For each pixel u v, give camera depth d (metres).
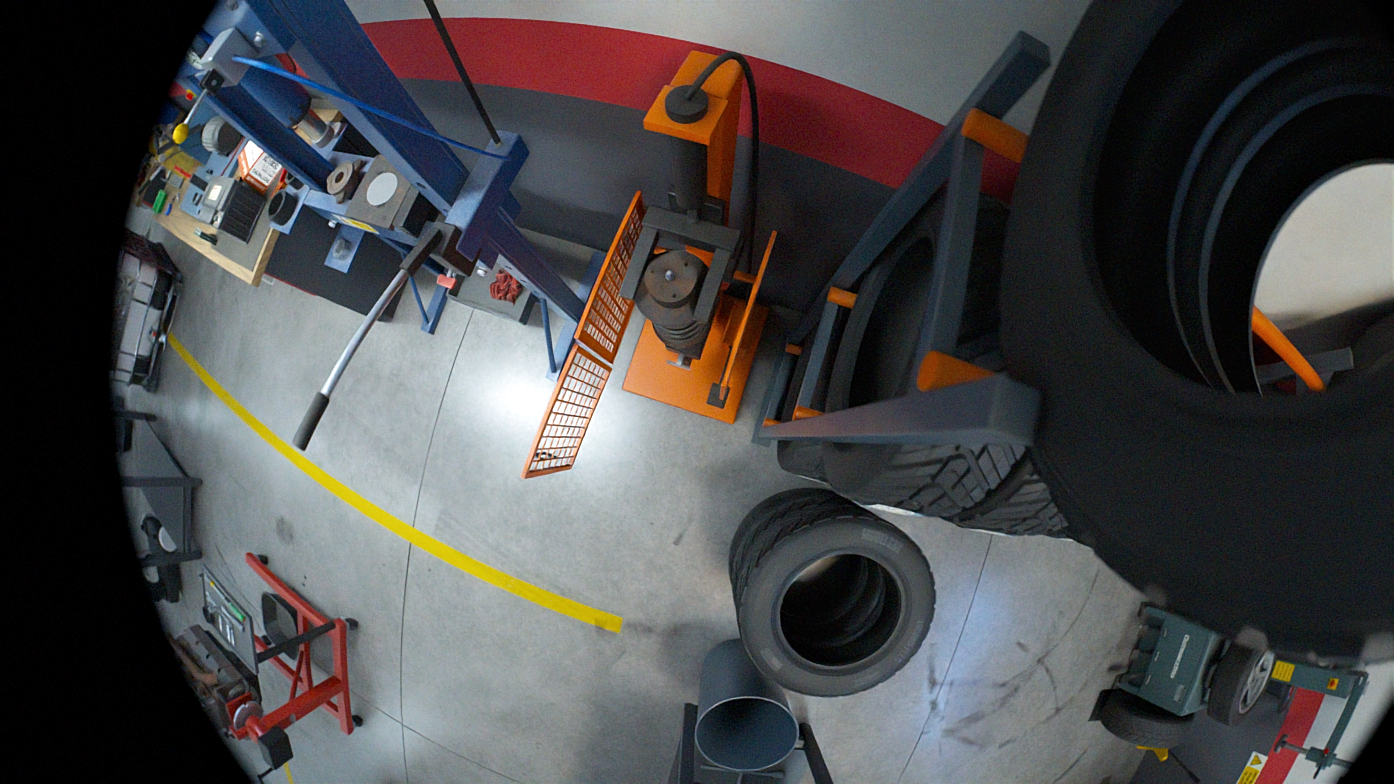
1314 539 0.086
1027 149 0.425
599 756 1.467
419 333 1.635
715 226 0.913
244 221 0.677
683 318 0.936
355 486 1.450
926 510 0.701
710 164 0.745
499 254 0.995
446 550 1.516
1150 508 0.183
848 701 1.722
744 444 1.837
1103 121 0.334
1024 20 0.442
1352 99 0.185
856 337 1.043
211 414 1.192
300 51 0.237
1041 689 1.884
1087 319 0.303
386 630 1.356
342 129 0.808
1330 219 0.403
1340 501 0.080
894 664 1.210
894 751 1.705
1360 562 0.061
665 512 1.736
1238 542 0.124
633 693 1.569
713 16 0.582
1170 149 0.391
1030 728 1.836
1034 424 0.282
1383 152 0.158
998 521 0.696
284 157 0.586
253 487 1.247
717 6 0.560
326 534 1.359
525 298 1.571
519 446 1.663
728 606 1.715
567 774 1.409
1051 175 0.375
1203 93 0.328
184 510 0.892
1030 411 0.283
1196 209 0.377
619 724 1.524
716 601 1.710
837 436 0.647
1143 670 1.866
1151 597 0.173
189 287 1.186
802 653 1.337
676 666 1.628
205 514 1.057
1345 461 0.083
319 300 1.519
